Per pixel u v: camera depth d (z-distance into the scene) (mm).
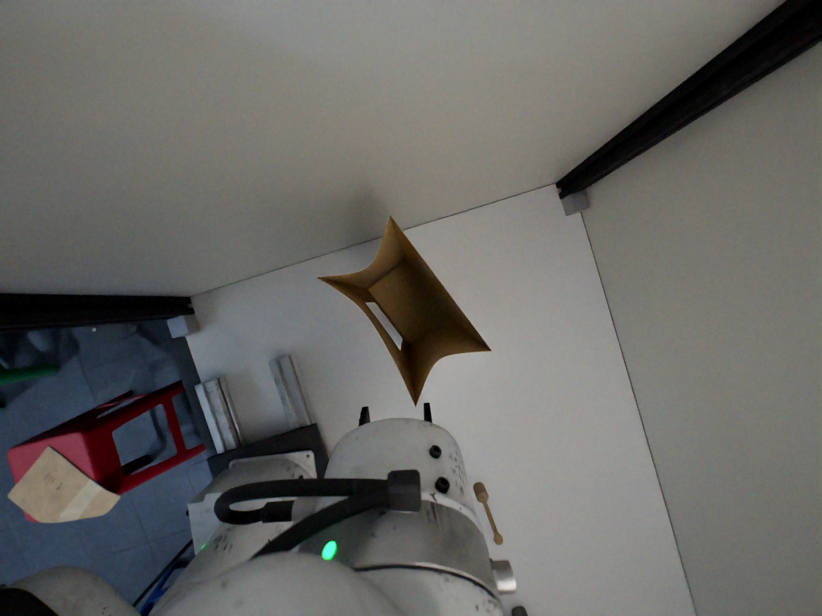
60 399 1311
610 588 490
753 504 336
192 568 272
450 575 83
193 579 259
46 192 148
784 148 222
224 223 246
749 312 281
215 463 427
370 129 182
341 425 469
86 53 94
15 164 126
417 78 152
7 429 1306
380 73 141
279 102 139
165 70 108
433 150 235
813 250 224
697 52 211
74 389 1312
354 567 82
